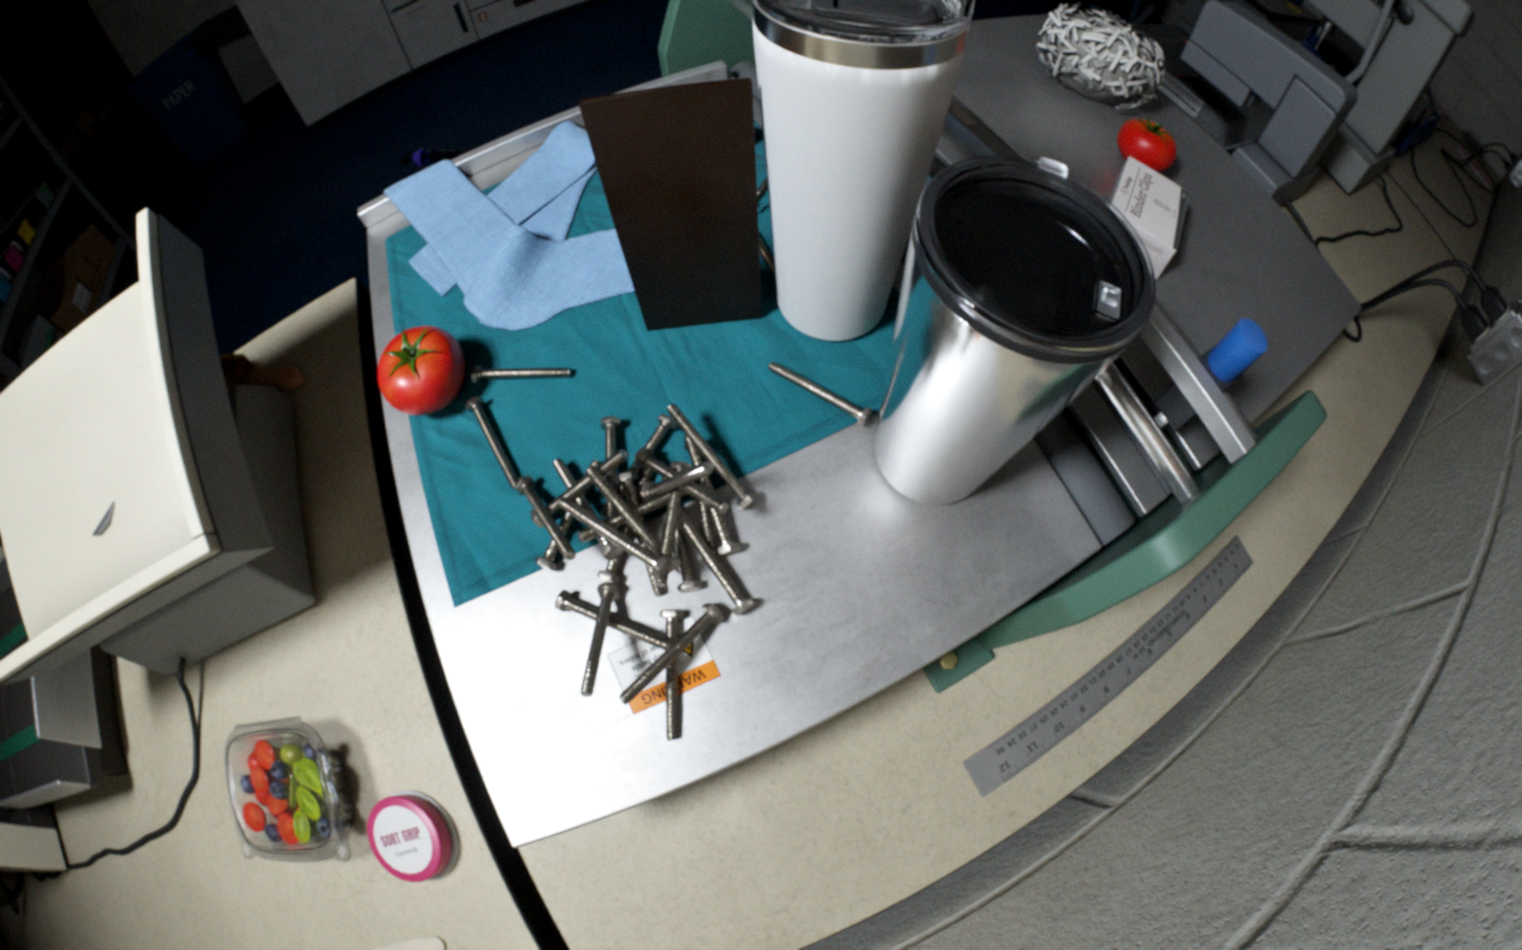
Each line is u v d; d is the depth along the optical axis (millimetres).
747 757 269
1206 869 180
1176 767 304
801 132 224
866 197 248
